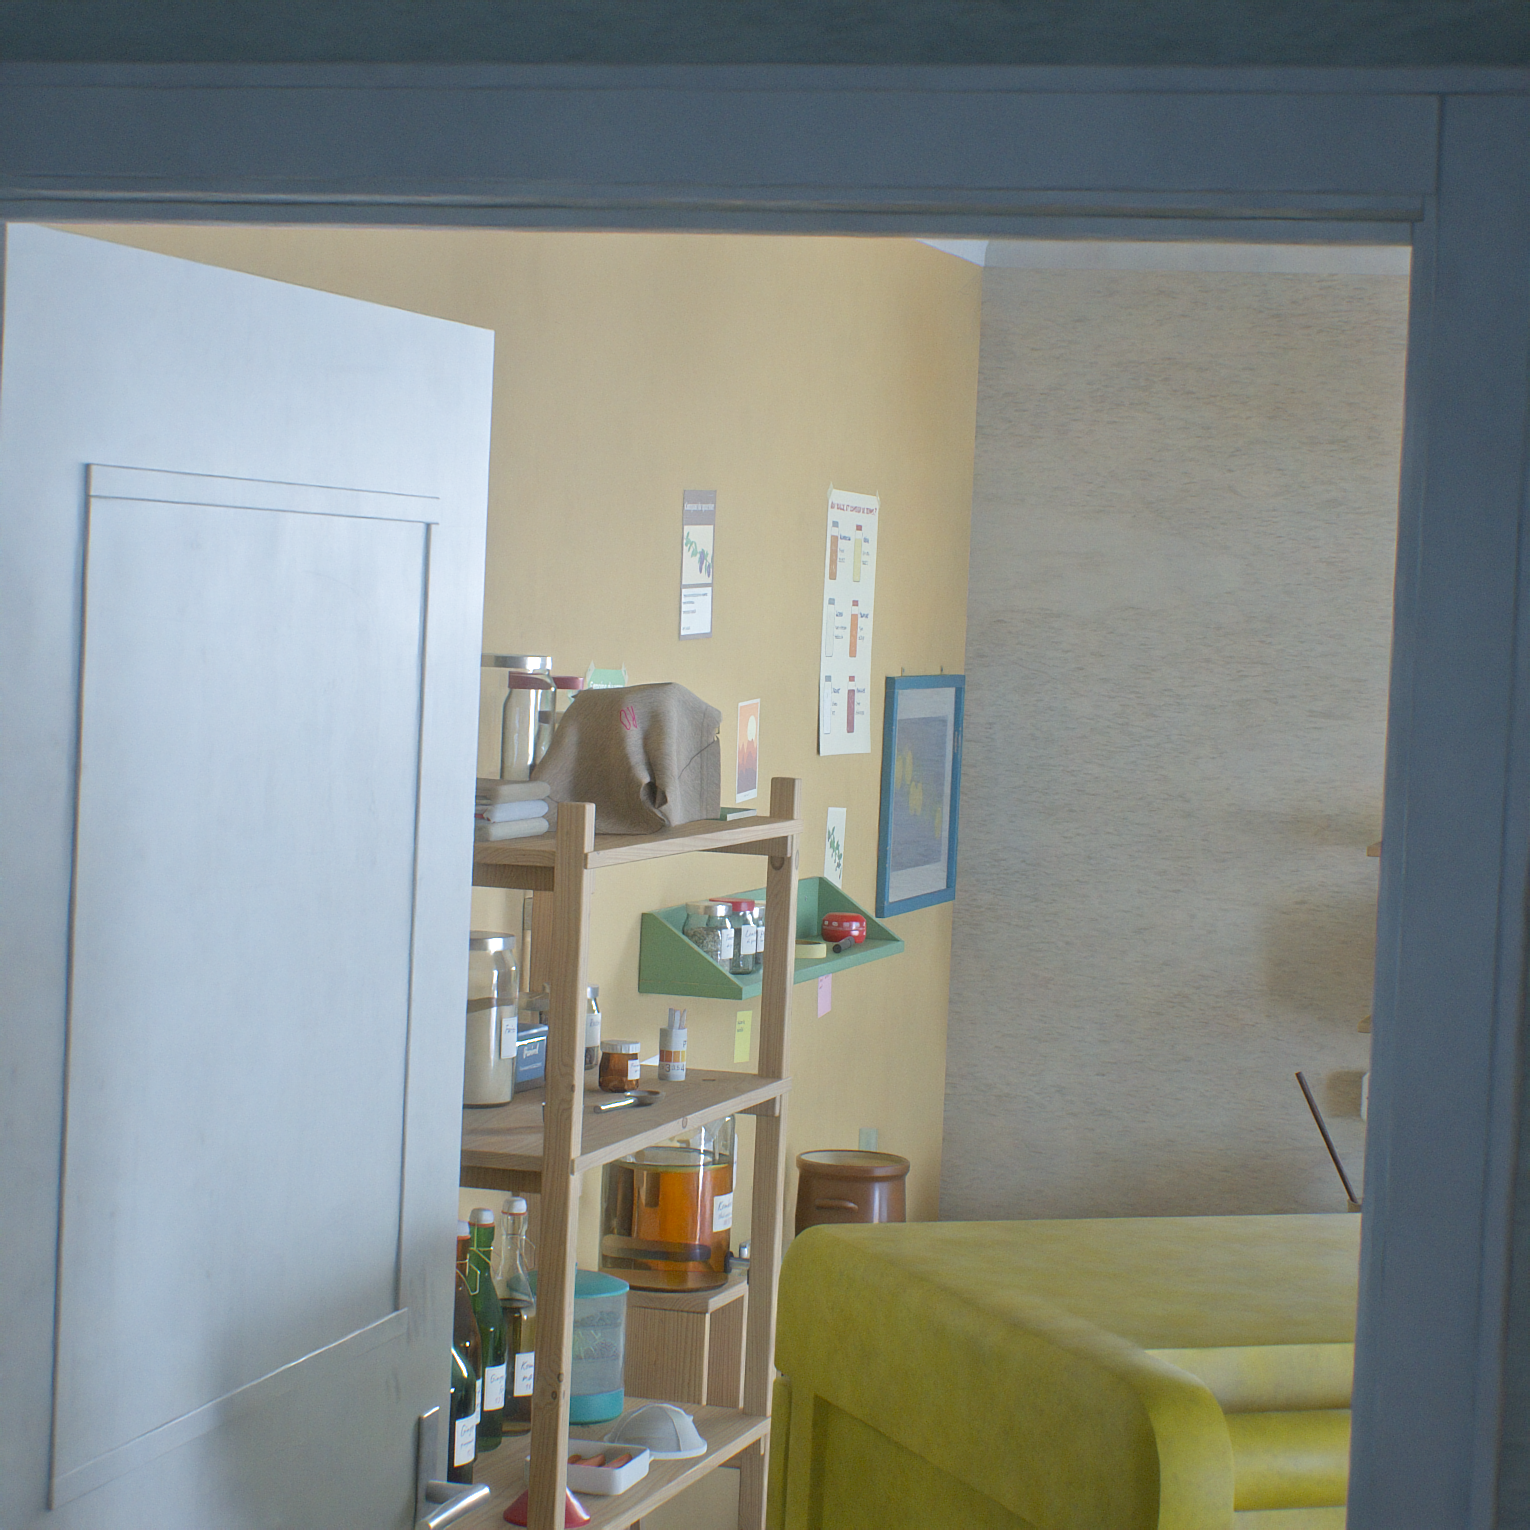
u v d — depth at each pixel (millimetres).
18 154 2299
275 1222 2995
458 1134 3402
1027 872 6983
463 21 2226
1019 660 6976
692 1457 4561
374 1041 3185
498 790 4121
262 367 2877
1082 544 6937
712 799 4465
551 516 4900
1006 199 2135
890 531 6469
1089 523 6932
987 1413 2917
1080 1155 6970
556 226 2263
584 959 4053
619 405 5125
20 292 2483
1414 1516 2081
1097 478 6925
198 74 2256
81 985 2620
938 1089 6998
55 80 2283
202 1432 2866
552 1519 4066
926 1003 6879
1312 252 6795
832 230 2215
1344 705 6809
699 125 2175
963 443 6911
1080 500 6935
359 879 3131
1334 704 6814
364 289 4287
